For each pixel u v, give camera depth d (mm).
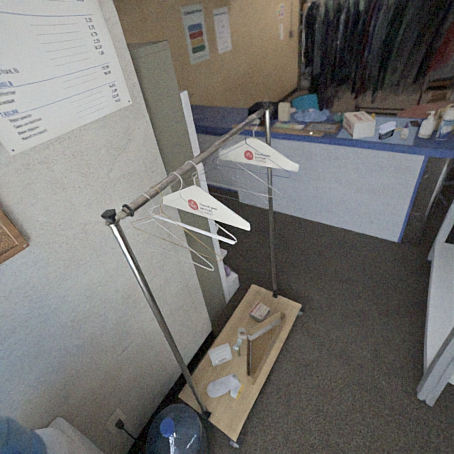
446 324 1686
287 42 5605
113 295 1169
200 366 1789
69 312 1017
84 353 1118
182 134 1367
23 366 935
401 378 1704
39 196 837
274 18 4982
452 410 1609
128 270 1203
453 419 1587
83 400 1178
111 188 1034
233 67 4344
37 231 857
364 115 2269
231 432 1497
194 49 3577
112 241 1096
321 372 1779
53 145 834
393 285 2196
